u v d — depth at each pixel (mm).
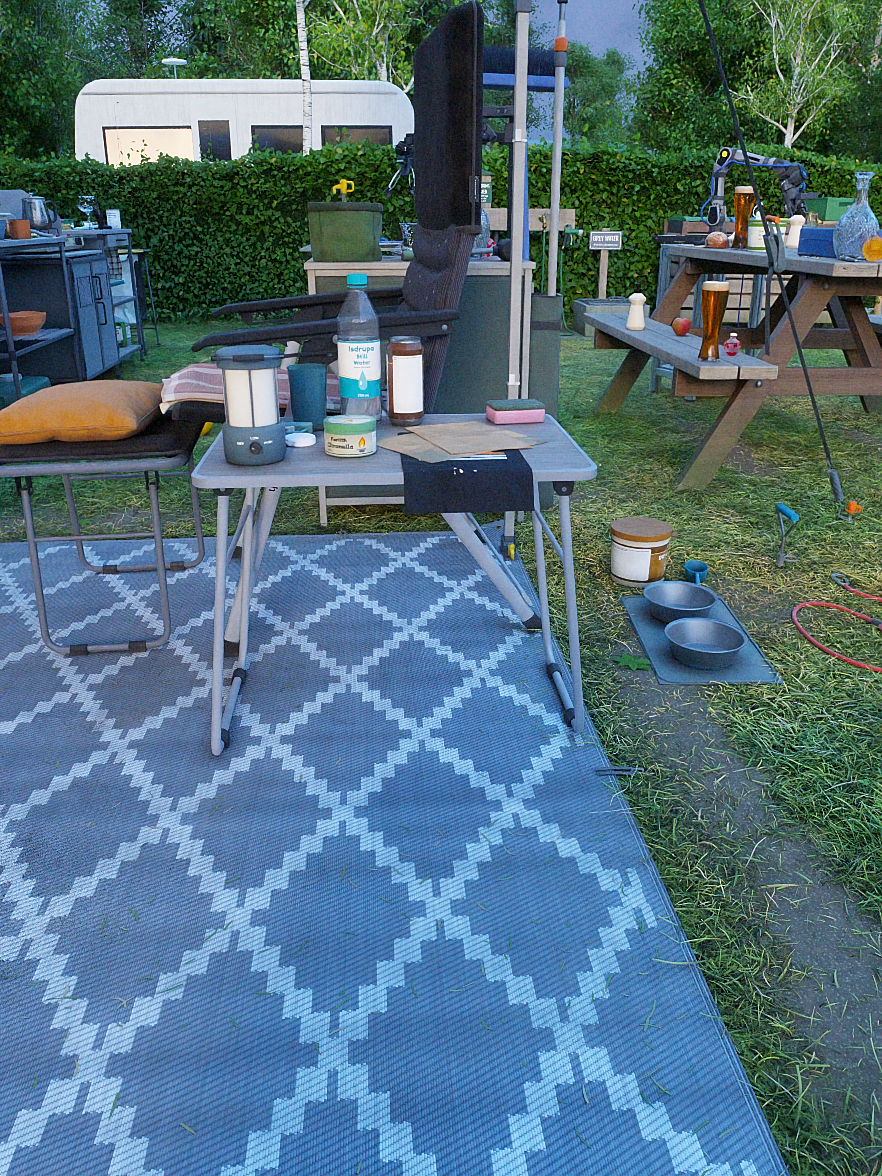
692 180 7245
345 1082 945
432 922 1164
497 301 2429
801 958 1109
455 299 1718
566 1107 918
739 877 1242
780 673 1813
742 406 2917
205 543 2511
